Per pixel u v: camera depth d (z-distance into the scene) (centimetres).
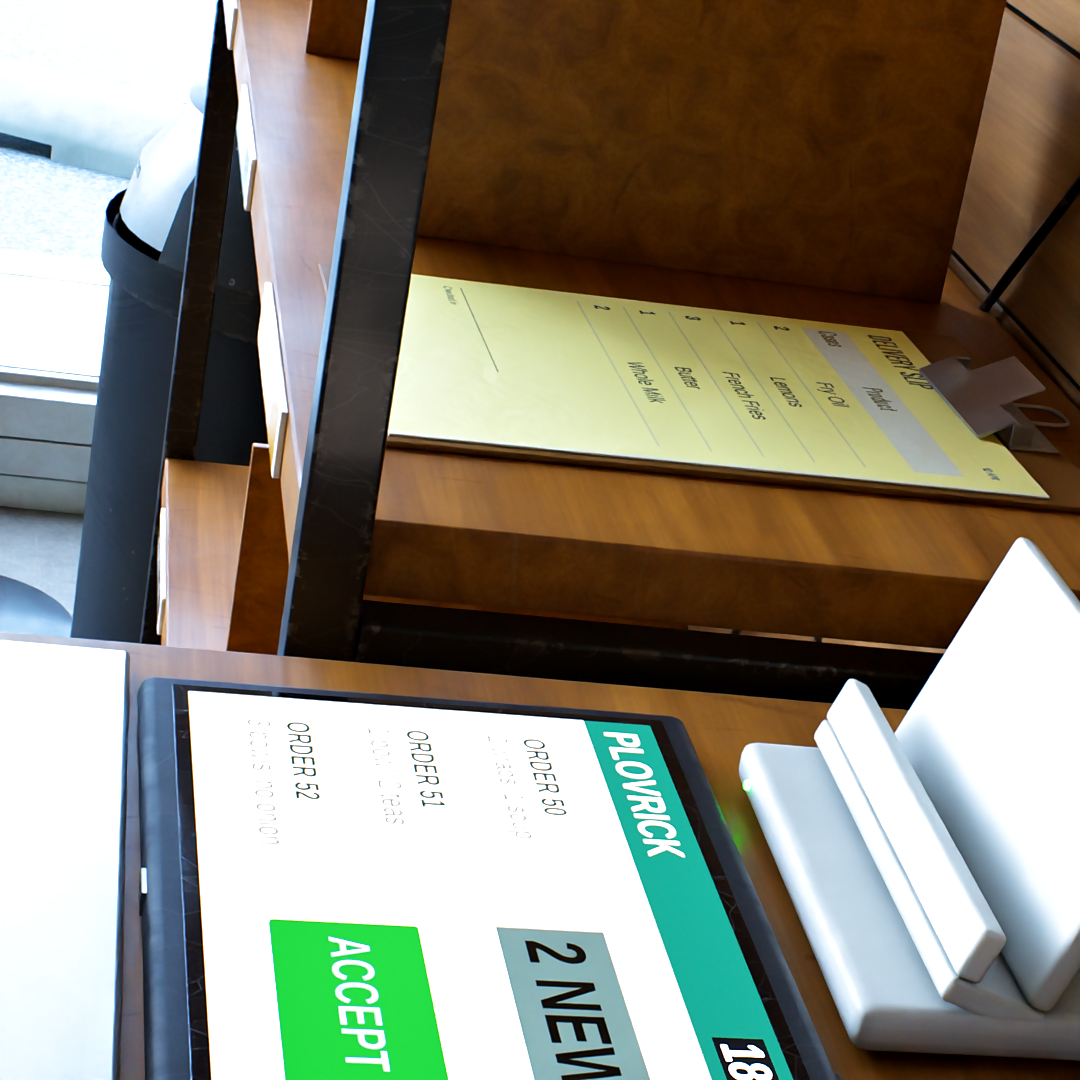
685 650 97.0
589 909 73.4
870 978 71.8
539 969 69.8
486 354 113.6
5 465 321.4
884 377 121.9
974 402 118.9
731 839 79.2
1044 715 77.4
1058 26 133.6
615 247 132.7
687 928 73.4
